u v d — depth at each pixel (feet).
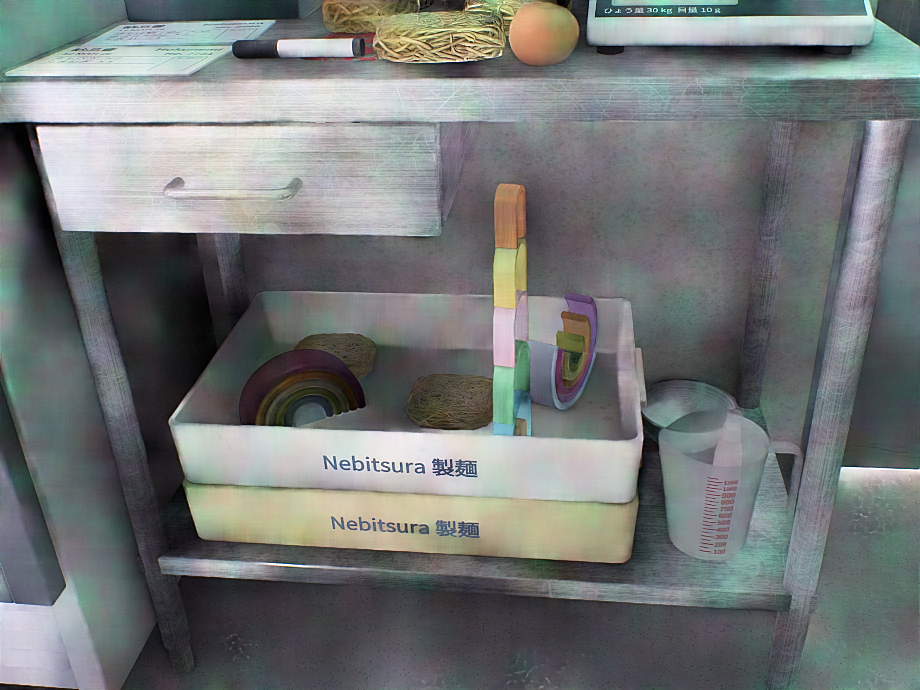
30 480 3.360
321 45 2.941
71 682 4.008
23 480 3.317
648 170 4.445
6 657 3.988
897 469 5.441
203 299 4.889
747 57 2.805
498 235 3.353
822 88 2.587
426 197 2.901
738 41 2.753
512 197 3.279
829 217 4.450
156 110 2.855
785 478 5.209
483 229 4.696
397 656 4.335
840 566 4.753
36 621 3.856
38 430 3.402
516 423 3.794
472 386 4.236
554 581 3.729
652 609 4.538
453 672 4.241
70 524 3.639
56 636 3.904
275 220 3.002
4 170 3.158
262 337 4.751
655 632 4.408
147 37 3.405
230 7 3.682
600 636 4.398
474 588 3.798
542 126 4.403
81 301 3.332
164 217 3.046
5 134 3.158
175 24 3.630
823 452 3.270
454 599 4.645
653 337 4.878
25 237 3.289
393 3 3.287
